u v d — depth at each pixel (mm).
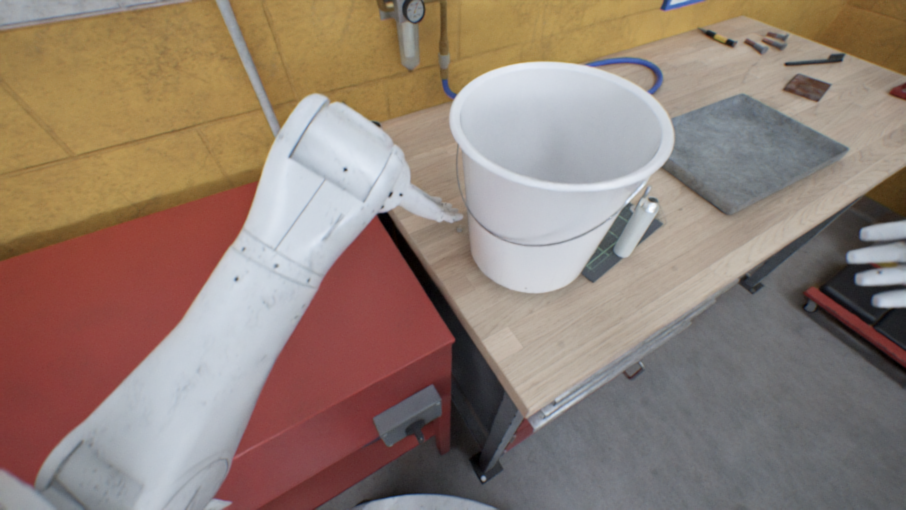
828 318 1627
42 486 254
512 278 587
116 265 645
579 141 607
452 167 814
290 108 787
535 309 597
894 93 1032
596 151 594
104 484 253
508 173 399
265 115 741
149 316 585
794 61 1161
